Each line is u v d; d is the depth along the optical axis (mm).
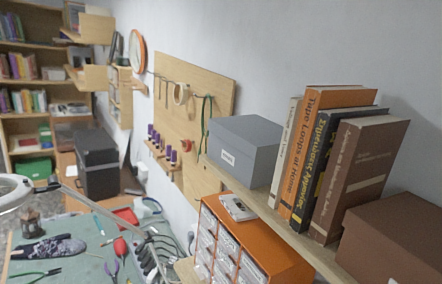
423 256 326
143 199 1690
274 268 543
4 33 2648
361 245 383
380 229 361
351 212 388
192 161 1182
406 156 505
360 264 388
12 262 1242
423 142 481
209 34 1008
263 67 790
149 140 1509
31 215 1333
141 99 1766
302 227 471
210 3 979
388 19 506
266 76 783
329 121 397
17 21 2650
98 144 1693
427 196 487
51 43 2953
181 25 1184
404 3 485
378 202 422
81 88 2082
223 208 700
